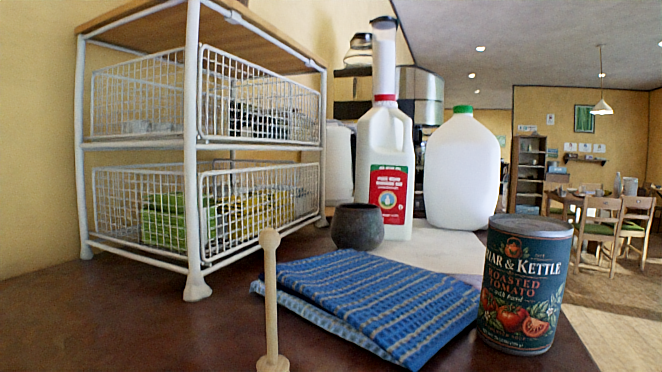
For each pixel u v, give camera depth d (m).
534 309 0.207
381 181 0.526
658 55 2.905
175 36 0.413
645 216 2.591
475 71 4.794
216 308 0.294
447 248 0.494
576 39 2.943
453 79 5.454
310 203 0.591
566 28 2.714
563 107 5.186
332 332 0.253
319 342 0.245
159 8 0.304
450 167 0.589
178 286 0.338
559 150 5.287
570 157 5.092
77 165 0.382
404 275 0.329
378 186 0.528
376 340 0.219
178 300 0.305
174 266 0.324
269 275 0.173
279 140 0.466
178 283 0.346
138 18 0.341
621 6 2.055
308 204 0.584
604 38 2.763
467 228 0.598
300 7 1.048
